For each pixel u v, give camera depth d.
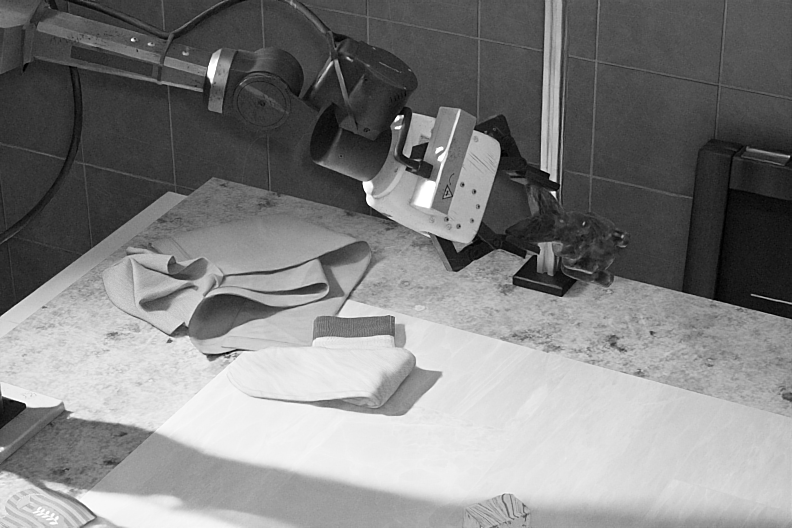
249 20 2.523
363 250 2.227
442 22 2.390
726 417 1.948
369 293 2.164
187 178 2.690
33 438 1.931
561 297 2.153
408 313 2.127
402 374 1.988
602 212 2.406
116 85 2.675
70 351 2.067
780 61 2.208
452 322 2.110
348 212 2.326
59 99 2.734
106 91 2.688
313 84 1.722
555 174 2.109
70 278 2.204
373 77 1.684
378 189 1.757
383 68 1.699
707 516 1.810
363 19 2.442
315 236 2.232
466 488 1.851
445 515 1.815
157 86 2.643
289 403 1.976
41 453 1.909
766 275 2.276
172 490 1.852
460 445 1.911
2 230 2.901
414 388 1.998
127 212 2.770
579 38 2.313
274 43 2.521
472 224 1.785
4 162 2.837
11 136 2.808
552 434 1.925
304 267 2.190
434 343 2.071
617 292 2.161
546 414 1.955
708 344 2.068
